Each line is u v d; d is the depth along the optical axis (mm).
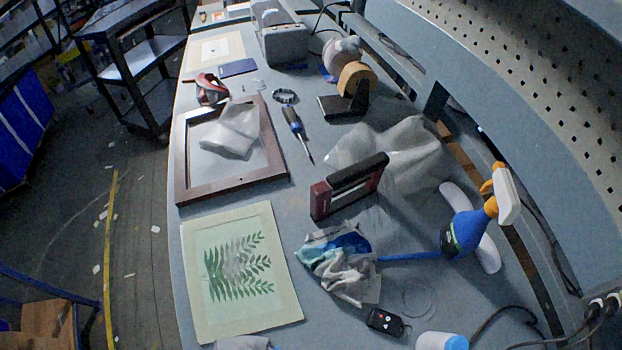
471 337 396
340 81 637
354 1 799
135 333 1014
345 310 422
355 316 417
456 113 755
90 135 1779
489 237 499
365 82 608
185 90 733
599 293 248
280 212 519
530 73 350
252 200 529
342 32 1027
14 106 1068
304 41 771
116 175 1558
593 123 257
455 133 739
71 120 1904
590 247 298
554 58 288
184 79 751
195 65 822
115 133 1799
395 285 452
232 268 439
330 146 625
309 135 641
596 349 341
